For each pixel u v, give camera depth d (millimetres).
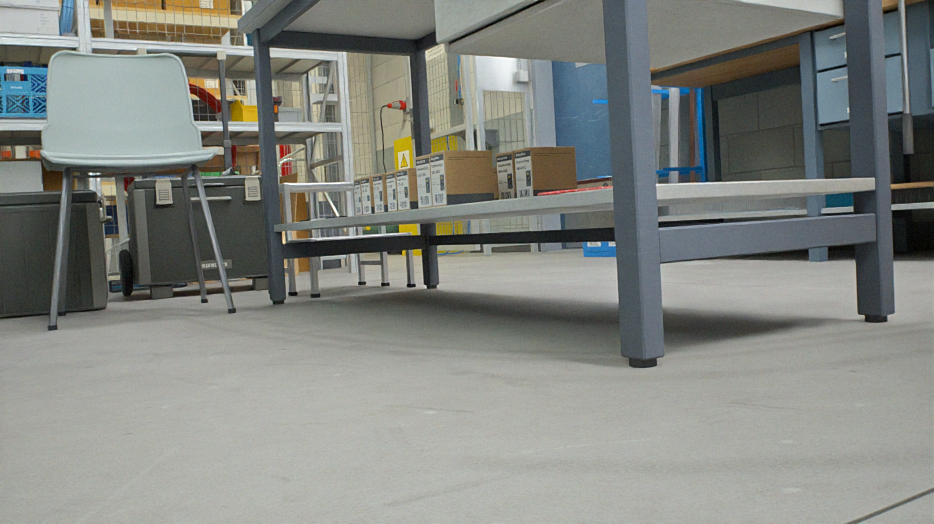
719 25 1407
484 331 1583
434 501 611
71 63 2558
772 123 3899
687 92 4286
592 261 3985
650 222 1089
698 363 1108
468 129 5437
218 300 2845
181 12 6152
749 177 4043
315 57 4165
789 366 1046
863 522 516
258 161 4963
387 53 2722
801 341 1235
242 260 3228
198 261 2702
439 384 1071
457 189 1649
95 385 1216
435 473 681
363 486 657
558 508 579
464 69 5419
